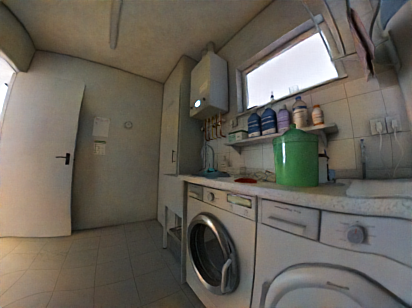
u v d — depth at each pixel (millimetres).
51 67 1497
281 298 344
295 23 874
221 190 692
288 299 324
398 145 408
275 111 1027
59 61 1555
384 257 180
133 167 2085
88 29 1288
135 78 2194
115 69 2012
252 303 461
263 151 1096
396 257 168
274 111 944
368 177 533
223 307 586
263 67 1268
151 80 2359
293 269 353
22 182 1165
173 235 1281
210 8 1163
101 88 1886
